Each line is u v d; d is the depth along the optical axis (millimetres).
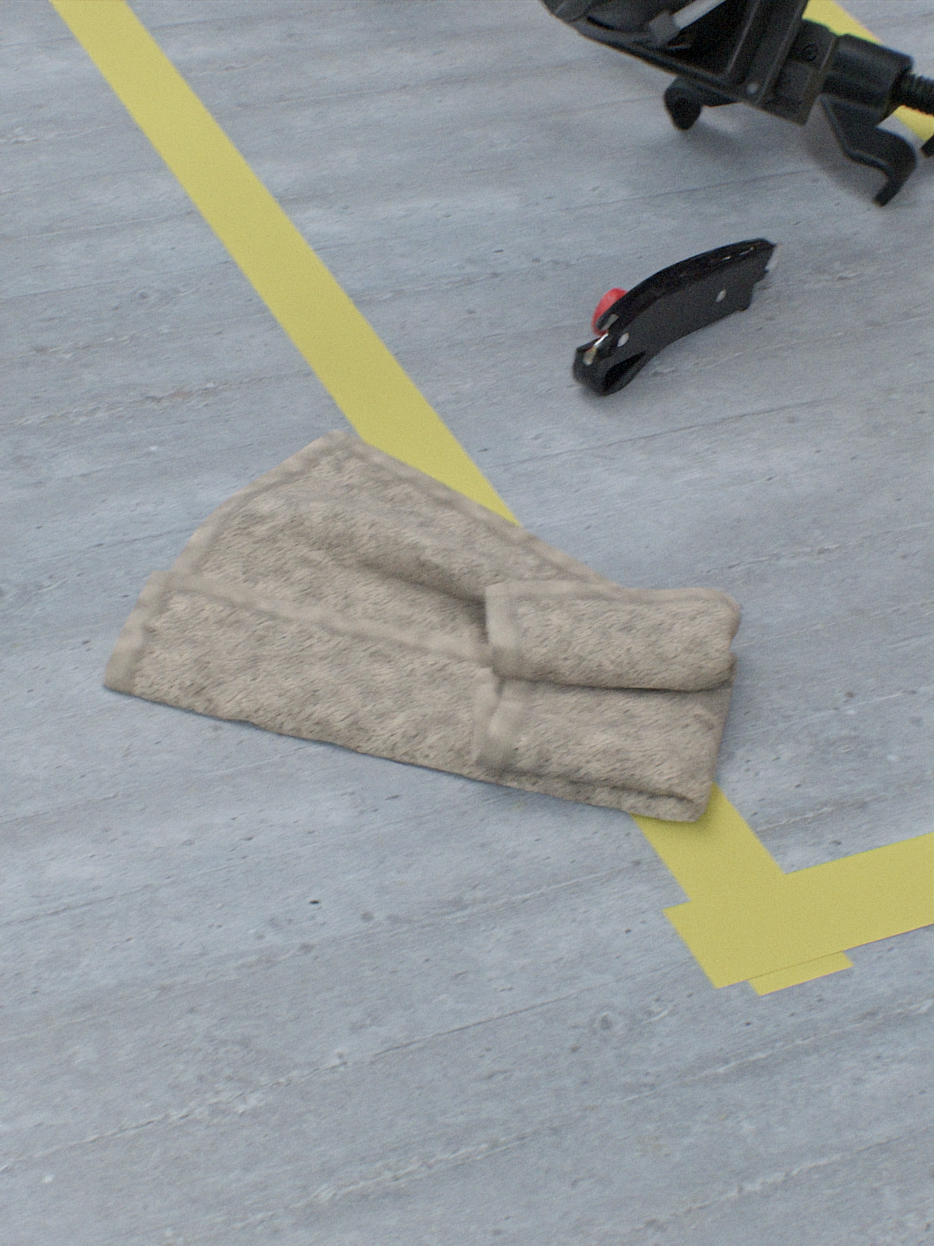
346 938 821
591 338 1113
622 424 1064
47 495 985
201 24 1304
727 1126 777
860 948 842
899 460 1065
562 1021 803
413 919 831
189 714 896
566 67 1310
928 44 1375
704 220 1203
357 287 1125
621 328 1057
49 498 984
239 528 968
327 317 1103
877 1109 789
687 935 838
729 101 1238
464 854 857
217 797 865
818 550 1010
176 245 1136
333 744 892
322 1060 781
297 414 1045
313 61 1285
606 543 999
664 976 823
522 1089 780
